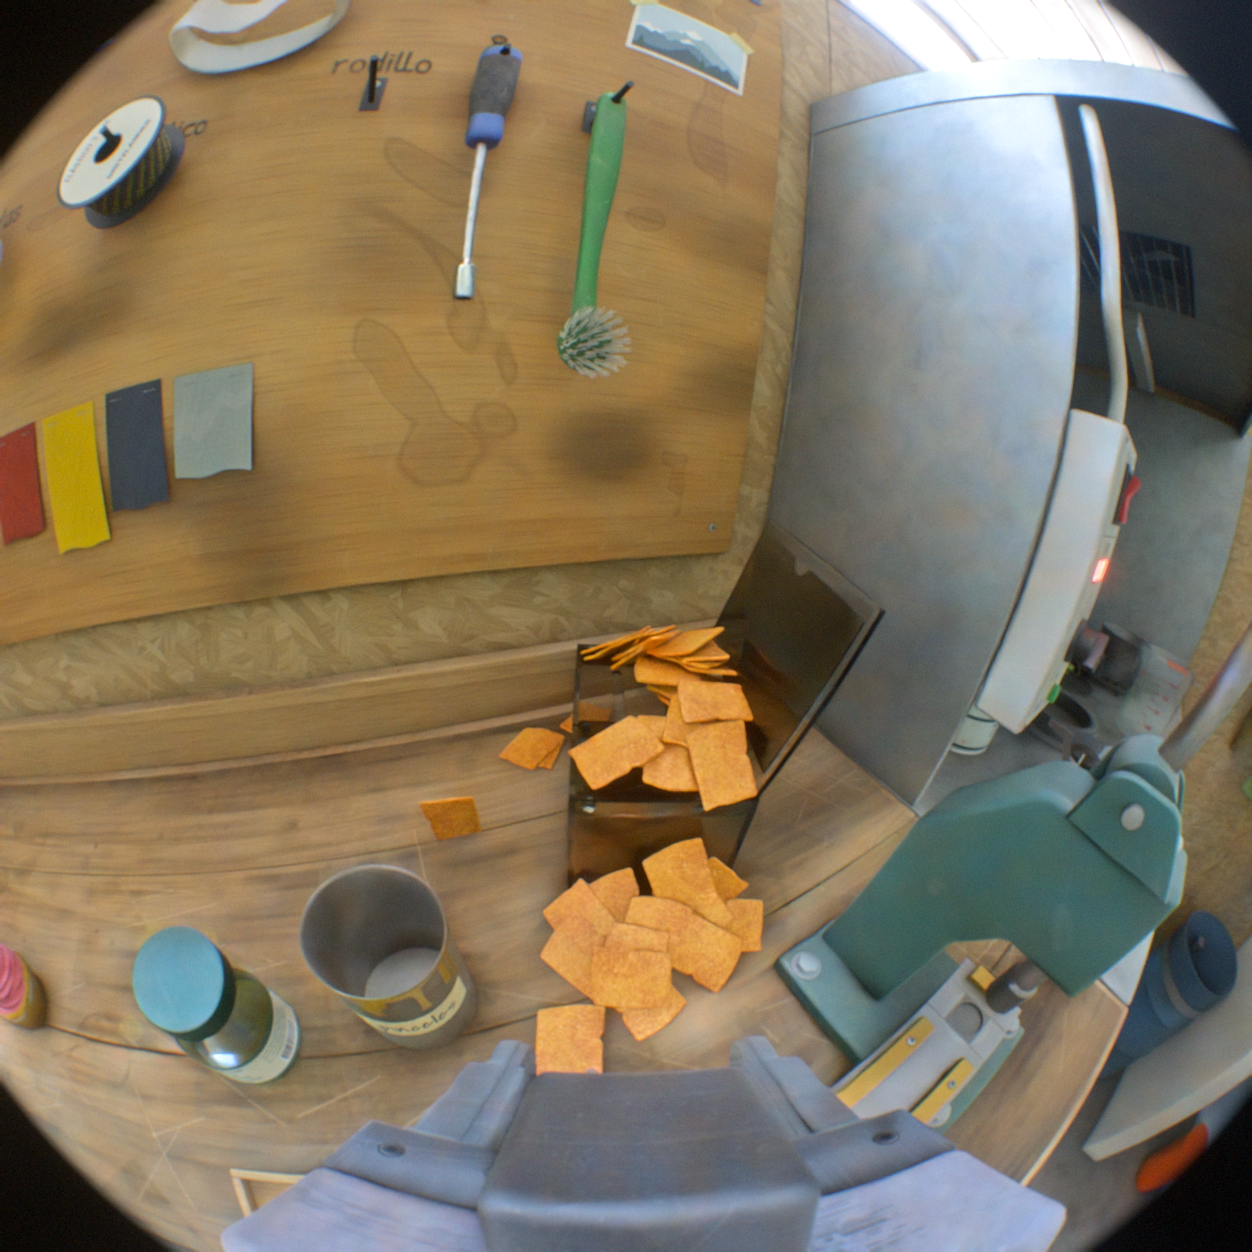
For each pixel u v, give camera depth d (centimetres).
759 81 25.3
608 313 28.0
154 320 17.1
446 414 32.0
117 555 22.3
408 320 27.3
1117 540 77.5
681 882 26.6
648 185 28.9
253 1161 6.9
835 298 37.8
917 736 38.1
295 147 15.9
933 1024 16.6
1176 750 8.9
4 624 15.8
